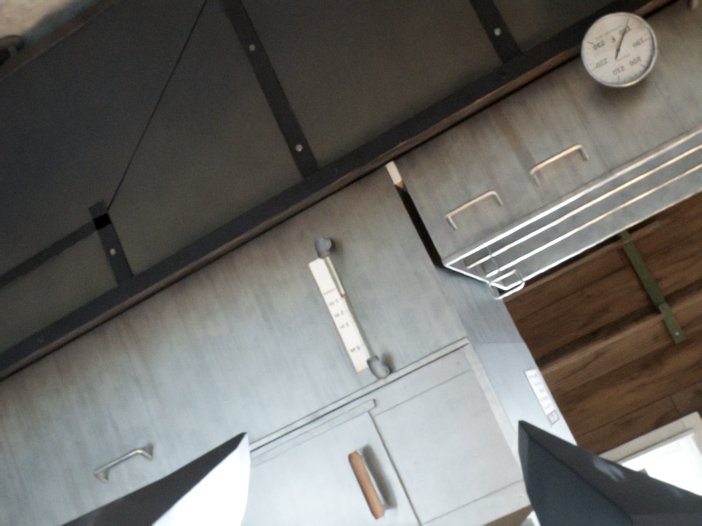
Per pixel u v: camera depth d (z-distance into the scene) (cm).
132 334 187.6
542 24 164.9
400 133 168.8
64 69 198.6
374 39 175.4
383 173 173.7
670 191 228.4
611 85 148.5
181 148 186.6
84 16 197.9
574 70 164.0
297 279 177.0
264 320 178.3
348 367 171.5
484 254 191.0
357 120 174.6
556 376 384.8
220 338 180.9
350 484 167.2
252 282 180.0
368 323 171.2
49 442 191.1
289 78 180.4
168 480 19.5
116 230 189.4
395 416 166.9
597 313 382.5
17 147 200.3
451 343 165.6
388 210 172.5
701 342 367.9
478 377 162.6
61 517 188.0
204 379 181.0
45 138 198.1
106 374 188.5
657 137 158.0
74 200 193.8
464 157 168.9
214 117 184.9
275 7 183.2
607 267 383.2
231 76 184.7
